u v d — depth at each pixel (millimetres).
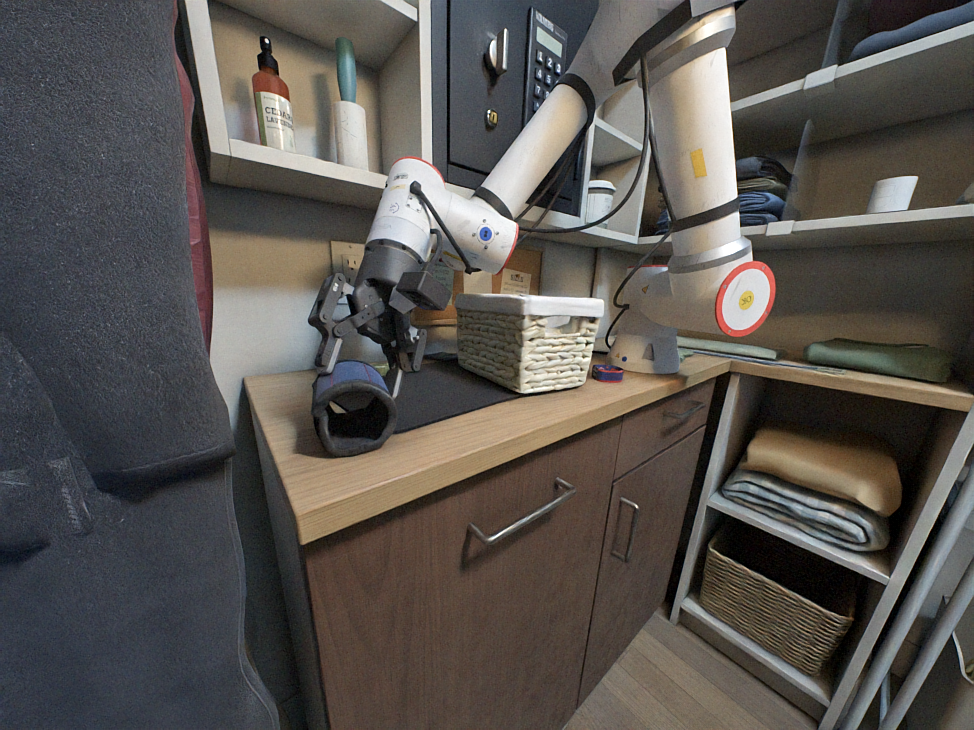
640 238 981
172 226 196
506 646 503
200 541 248
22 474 176
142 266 190
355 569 299
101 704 225
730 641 983
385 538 312
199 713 274
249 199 519
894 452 828
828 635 797
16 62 148
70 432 189
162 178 189
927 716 747
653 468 722
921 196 810
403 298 366
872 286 893
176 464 220
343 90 491
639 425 625
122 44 169
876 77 641
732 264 495
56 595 197
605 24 468
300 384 533
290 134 457
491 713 523
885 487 724
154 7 177
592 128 744
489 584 436
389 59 551
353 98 499
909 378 693
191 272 208
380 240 384
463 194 581
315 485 267
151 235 190
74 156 165
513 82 592
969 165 754
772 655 903
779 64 964
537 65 603
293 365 614
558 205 740
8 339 167
